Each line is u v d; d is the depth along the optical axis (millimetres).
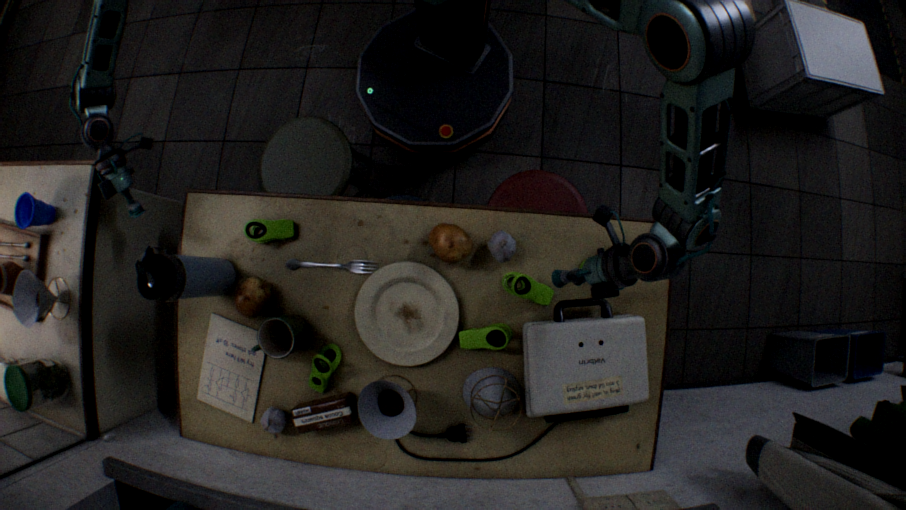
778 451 625
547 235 862
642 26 385
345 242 822
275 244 806
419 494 720
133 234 790
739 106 1772
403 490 729
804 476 532
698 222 499
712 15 320
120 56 1498
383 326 811
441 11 1096
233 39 1566
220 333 772
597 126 1686
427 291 825
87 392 596
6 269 516
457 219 847
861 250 1796
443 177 1607
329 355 799
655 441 848
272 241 806
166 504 505
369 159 1586
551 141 1660
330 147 1112
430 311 822
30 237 592
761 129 1775
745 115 1773
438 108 1366
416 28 1383
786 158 1779
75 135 1442
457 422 813
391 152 1595
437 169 1607
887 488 402
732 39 332
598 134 1683
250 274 796
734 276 1695
